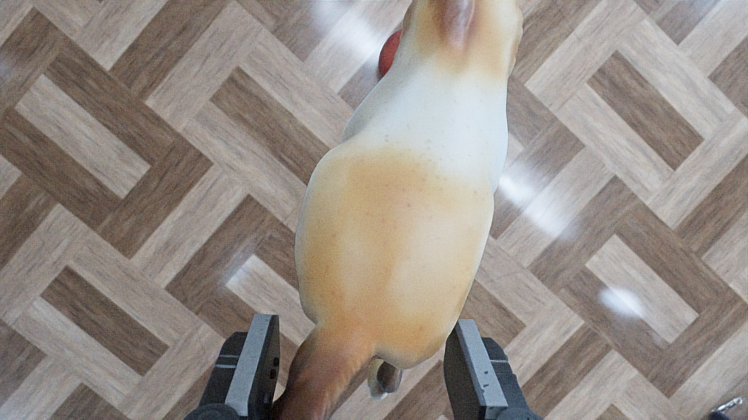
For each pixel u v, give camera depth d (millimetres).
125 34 488
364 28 496
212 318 526
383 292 112
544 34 503
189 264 518
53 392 530
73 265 514
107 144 500
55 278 515
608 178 524
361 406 545
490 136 131
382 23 496
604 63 509
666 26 507
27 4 481
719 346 552
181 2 486
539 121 514
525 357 545
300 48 496
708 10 507
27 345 522
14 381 527
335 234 115
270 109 502
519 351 544
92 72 491
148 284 519
